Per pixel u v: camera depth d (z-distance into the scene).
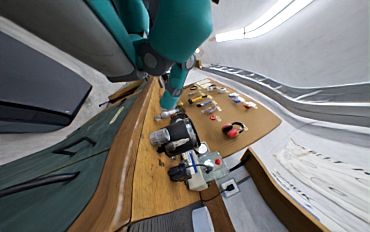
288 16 0.761
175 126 0.235
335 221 0.209
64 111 0.341
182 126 0.228
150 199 0.094
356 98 0.536
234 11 1.168
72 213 0.076
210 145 0.678
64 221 0.074
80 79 0.459
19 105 0.279
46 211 0.089
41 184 0.100
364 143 0.404
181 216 0.138
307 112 0.501
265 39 0.962
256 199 0.339
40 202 0.102
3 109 0.277
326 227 0.191
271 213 0.291
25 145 0.350
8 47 0.328
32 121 0.307
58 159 0.193
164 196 0.127
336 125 0.472
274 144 0.528
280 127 0.595
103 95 0.955
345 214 0.287
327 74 0.719
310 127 0.488
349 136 0.427
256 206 0.317
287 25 0.799
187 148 0.227
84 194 0.087
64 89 0.367
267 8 0.882
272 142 0.548
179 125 0.233
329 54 0.700
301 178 0.335
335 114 0.446
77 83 0.434
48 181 0.102
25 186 0.096
